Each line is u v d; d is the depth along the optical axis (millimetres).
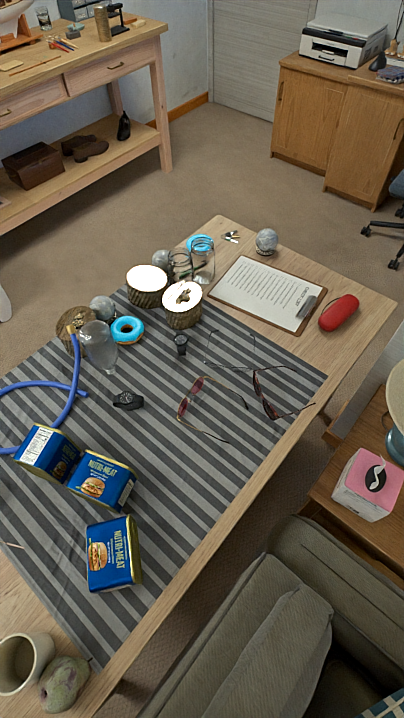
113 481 768
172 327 1099
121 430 922
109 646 685
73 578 747
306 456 1637
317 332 1080
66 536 790
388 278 2234
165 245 2448
